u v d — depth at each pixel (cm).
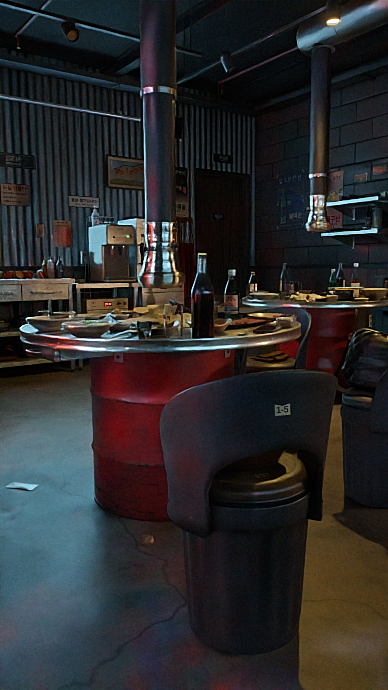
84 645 138.1
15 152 517.4
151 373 198.9
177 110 611.3
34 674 128.3
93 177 563.4
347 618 147.9
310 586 163.0
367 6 348.5
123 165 579.2
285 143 638.0
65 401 396.9
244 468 135.5
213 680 125.9
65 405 385.1
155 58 205.8
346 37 373.6
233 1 391.3
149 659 132.9
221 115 646.2
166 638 140.4
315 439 126.2
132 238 543.3
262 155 670.1
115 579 167.5
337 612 150.5
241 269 696.5
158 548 186.0
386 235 529.2
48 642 139.3
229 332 194.4
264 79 586.2
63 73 509.6
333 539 191.2
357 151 559.1
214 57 527.3
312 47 387.6
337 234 541.7
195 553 136.0
